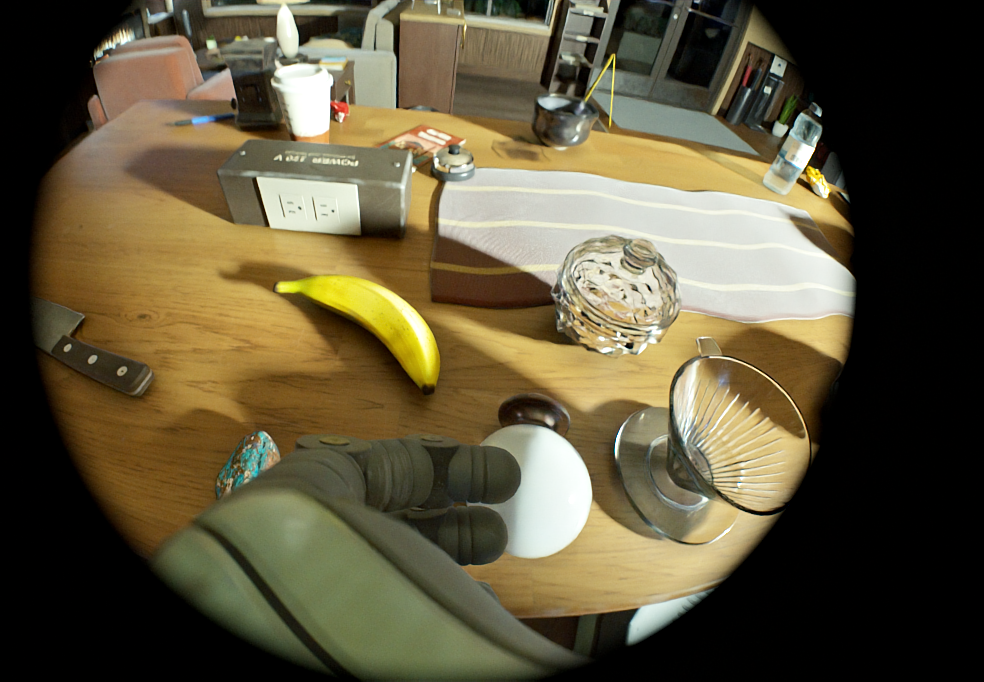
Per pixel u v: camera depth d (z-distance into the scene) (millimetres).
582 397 314
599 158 669
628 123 3510
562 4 3573
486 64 4094
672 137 3395
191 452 250
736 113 4021
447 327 356
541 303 386
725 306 406
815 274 477
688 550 226
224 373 300
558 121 616
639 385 326
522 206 521
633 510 247
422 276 404
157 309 339
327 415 284
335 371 312
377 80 2411
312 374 308
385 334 306
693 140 3417
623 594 207
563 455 202
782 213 600
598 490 257
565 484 189
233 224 442
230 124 653
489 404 302
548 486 187
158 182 499
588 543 231
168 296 352
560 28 3622
